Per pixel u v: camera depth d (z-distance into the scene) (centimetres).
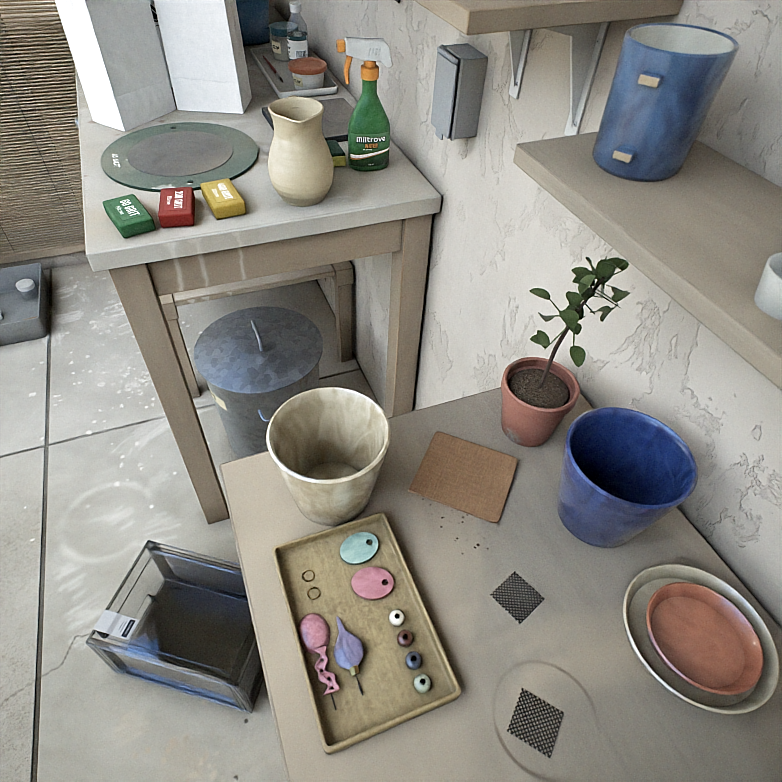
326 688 51.9
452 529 63.8
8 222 217.9
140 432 179.2
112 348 205.2
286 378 142.8
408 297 124.3
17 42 201.9
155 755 120.4
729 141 51.1
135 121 122.2
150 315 104.1
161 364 112.8
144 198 102.5
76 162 211.9
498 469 69.1
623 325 69.4
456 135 89.4
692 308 38.2
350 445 66.5
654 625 56.4
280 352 146.8
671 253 40.4
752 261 39.9
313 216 100.1
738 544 61.2
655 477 61.8
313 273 172.9
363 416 62.9
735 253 40.6
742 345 35.4
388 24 111.7
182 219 95.1
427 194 106.7
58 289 227.7
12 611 140.1
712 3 49.7
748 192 46.9
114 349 204.9
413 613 56.8
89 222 96.3
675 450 59.1
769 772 49.0
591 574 60.6
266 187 106.7
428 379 139.2
